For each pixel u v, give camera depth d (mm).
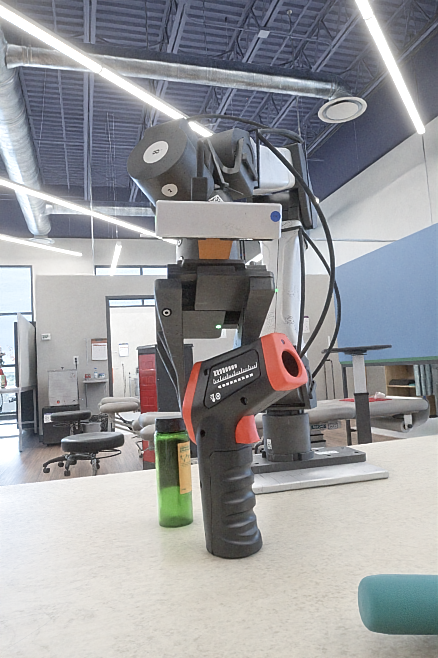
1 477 4267
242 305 399
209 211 330
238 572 327
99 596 302
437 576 235
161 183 374
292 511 456
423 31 5611
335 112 5621
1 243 10878
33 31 3702
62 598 302
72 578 332
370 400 3279
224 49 6905
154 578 325
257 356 344
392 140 7503
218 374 367
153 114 7406
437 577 234
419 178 6939
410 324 3582
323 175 9686
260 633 249
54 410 6044
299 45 6845
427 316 3398
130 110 8338
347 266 4417
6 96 5038
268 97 8110
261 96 8196
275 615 267
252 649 235
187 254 407
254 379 340
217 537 357
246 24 6353
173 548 379
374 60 7303
